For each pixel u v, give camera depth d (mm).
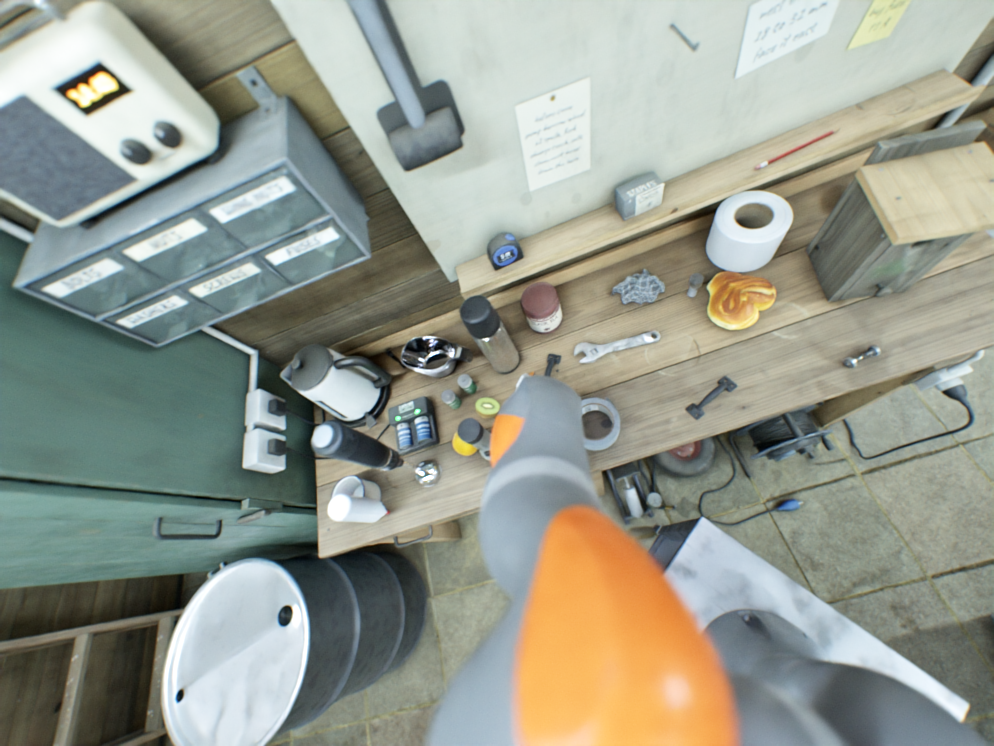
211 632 1104
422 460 964
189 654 1096
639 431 856
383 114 573
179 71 492
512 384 981
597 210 841
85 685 1533
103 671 1596
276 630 1058
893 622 1264
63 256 523
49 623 1497
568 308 1025
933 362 763
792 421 1231
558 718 180
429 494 925
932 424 1441
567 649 198
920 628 1242
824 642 687
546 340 1005
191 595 1960
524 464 412
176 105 447
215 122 508
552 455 429
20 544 685
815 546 1391
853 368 794
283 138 493
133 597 1777
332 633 1107
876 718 363
